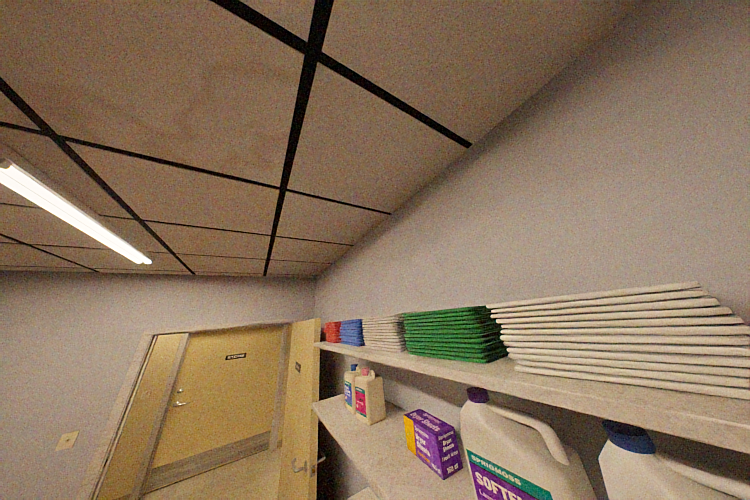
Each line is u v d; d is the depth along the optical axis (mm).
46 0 372
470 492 459
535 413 503
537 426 351
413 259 1005
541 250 543
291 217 1187
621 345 241
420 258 961
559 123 551
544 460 322
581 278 467
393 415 856
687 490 219
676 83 392
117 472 2045
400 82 557
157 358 2522
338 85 550
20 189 718
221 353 2890
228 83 522
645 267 391
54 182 767
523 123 635
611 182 448
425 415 651
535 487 309
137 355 1663
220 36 439
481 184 733
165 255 1551
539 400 256
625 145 438
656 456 249
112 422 1465
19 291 1526
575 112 524
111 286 1774
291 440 1565
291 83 535
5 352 1387
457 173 840
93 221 980
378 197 1074
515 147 646
